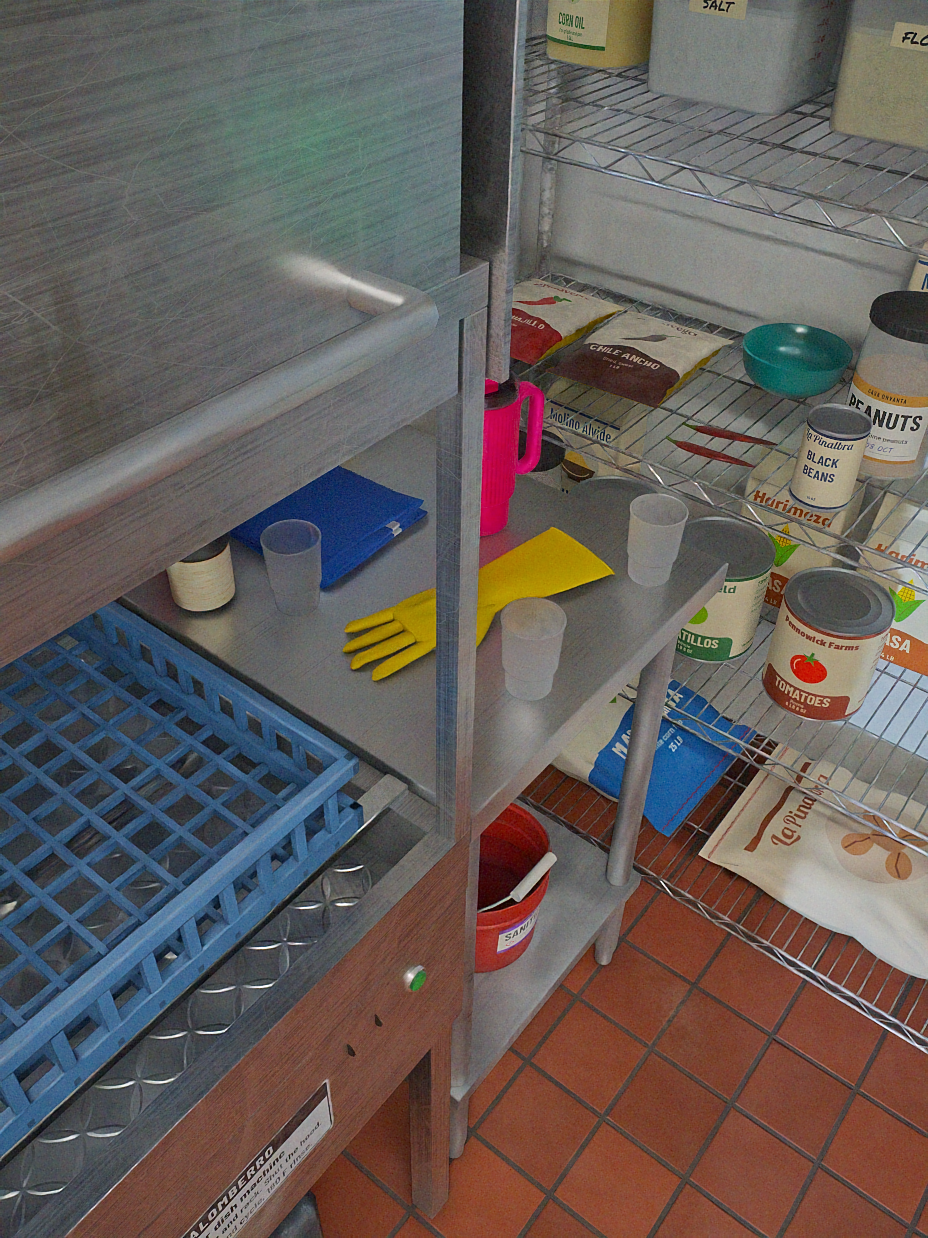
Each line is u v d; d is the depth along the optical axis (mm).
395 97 559
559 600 1307
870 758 2036
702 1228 1612
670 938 1992
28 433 468
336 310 592
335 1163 1675
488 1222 1614
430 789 1077
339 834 1005
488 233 676
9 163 411
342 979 966
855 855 1778
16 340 444
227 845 1004
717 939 1992
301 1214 1345
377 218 587
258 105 492
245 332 545
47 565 506
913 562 1593
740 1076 1793
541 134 1798
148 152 457
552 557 1351
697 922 2019
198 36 452
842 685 1566
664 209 1726
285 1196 1076
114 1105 936
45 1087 809
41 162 421
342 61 521
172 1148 844
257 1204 1026
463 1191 1647
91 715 1128
